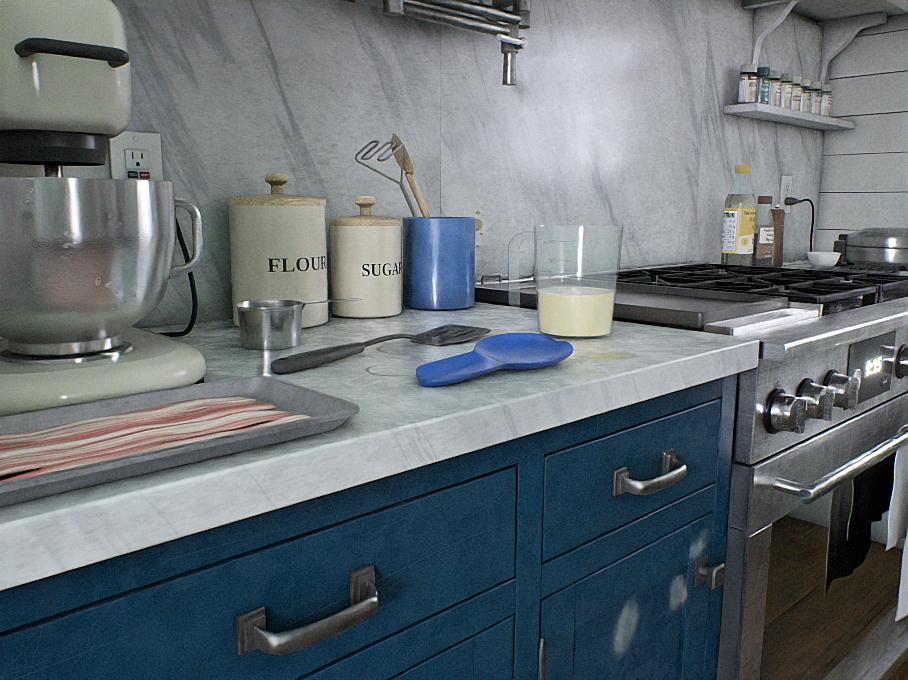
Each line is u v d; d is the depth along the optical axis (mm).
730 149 2136
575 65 1644
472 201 1489
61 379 621
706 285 1523
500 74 1496
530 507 773
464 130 1451
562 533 816
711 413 1006
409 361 858
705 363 921
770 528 1110
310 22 1201
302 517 585
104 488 471
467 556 718
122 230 634
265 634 550
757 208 2289
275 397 672
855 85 2458
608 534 877
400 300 1216
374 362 852
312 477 552
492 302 1419
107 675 497
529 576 787
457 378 737
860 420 1308
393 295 1194
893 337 1376
